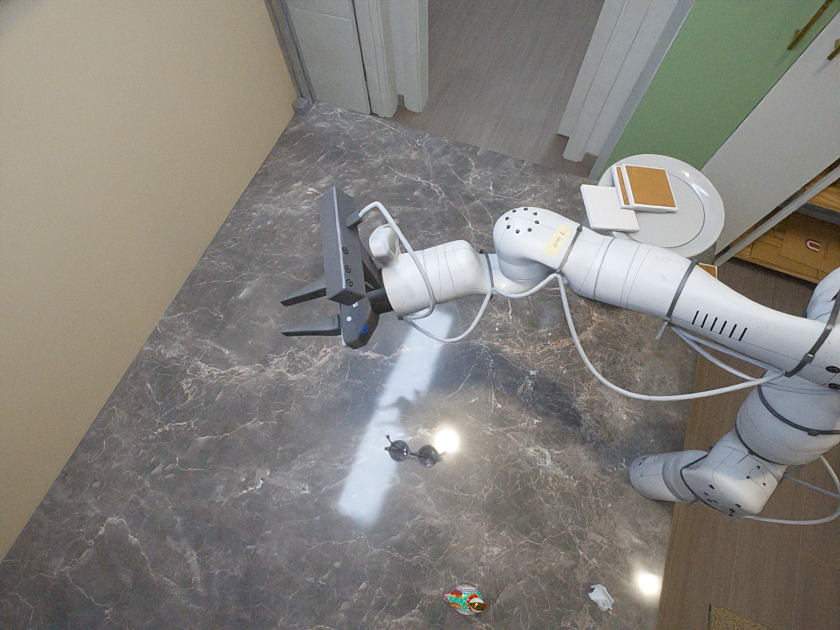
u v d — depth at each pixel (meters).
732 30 1.097
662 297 0.407
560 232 0.455
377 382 1.027
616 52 1.595
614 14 1.608
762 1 1.023
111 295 0.932
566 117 2.084
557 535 0.901
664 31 1.422
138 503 0.935
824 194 1.447
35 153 0.701
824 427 0.453
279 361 1.049
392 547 0.897
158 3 0.812
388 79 2.045
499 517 0.915
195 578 0.881
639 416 0.989
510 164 1.261
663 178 0.852
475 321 0.510
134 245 0.945
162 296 1.075
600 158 1.888
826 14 0.997
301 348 1.061
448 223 1.189
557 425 0.984
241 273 1.140
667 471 0.793
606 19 1.634
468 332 0.514
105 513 0.928
